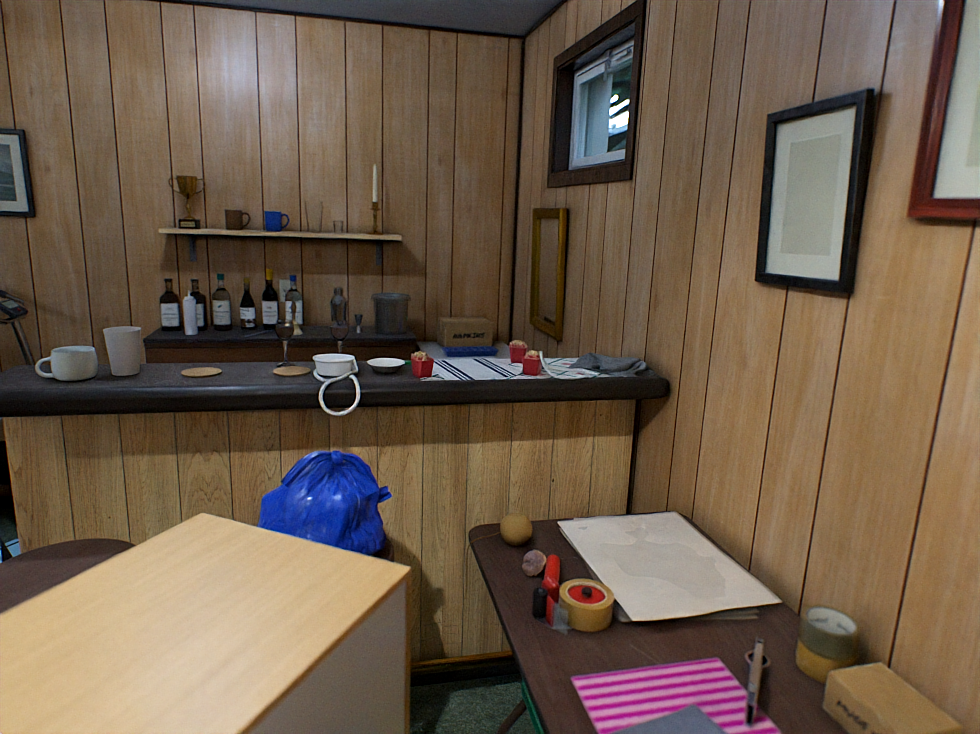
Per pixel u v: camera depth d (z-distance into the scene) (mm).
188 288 3255
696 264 1767
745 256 1553
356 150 3290
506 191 3507
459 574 2086
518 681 2197
